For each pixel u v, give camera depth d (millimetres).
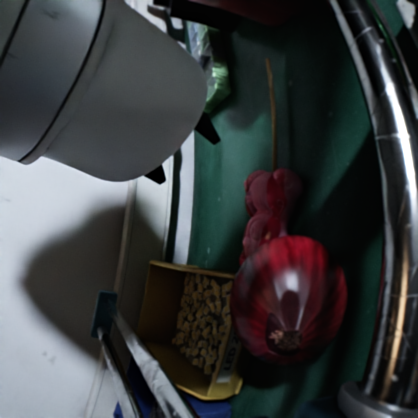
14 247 388
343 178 84
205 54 266
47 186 392
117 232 363
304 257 80
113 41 62
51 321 363
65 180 388
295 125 130
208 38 242
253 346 94
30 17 54
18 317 372
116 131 85
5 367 364
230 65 226
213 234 260
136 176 106
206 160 298
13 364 363
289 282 81
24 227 390
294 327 70
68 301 362
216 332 185
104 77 71
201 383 168
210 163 286
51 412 339
